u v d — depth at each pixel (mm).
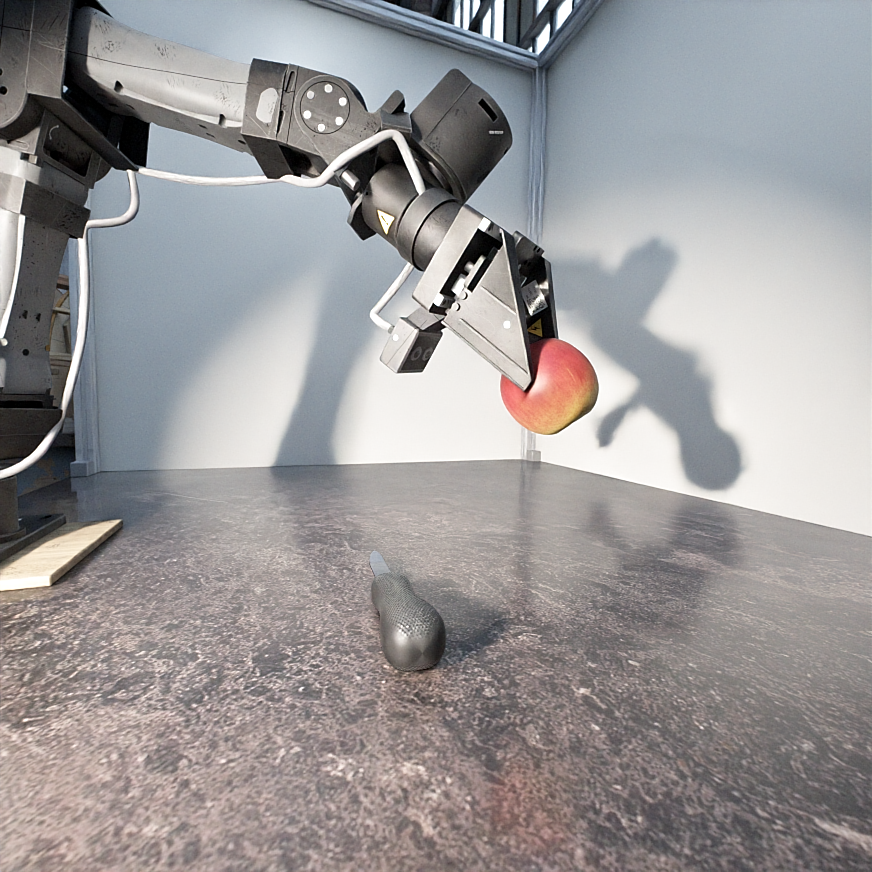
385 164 353
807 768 186
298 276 997
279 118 339
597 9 972
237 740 196
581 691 233
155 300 904
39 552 401
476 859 146
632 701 226
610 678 245
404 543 473
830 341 569
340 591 351
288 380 1005
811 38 587
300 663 254
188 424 941
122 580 364
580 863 146
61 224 379
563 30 1036
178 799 166
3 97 330
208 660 255
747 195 668
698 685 240
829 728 210
